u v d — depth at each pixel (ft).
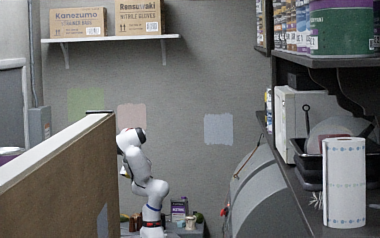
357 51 6.860
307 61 7.113
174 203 18.891
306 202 8.439
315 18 6.973
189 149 19.368
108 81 19.295
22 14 17.479
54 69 19.319
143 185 16.555
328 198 7.289
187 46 19.149
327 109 10.646
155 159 19.421
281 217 11.530
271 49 12.462
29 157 4.313
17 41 17.002
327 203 7.307
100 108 19.360
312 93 10.633
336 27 6.847
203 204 19.476
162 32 18.459
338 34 6.848
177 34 18.185
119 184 19.510
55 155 4.414
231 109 19.244
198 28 19.101
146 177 16.359
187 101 19.267
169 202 19.503
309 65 6.959
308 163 8.997
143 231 16.589
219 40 19.108
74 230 4.880
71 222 4.794
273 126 12.437
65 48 19.253
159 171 19.444
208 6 19.045
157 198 16.452
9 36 16.350
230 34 19.085
